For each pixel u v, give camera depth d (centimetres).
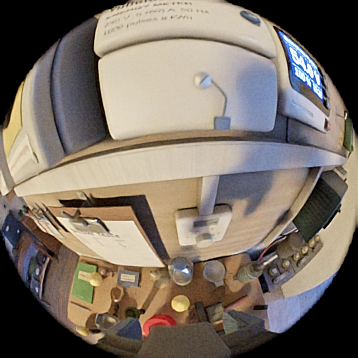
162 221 20.3
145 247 20.7
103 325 12.7
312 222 15.8
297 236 14.0
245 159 10.8
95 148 11.5
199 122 6.0
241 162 11.0
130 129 5.9
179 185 15.5
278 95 6.8
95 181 11.3
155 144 10.3
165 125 6.0
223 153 10.3
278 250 17.0
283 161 11.0
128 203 17.1
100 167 10.4
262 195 18.1
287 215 23.7
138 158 10.2
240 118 5.8
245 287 28.1
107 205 17.3
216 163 10.9
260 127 6.1
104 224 15.6
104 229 15.3
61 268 78.7
